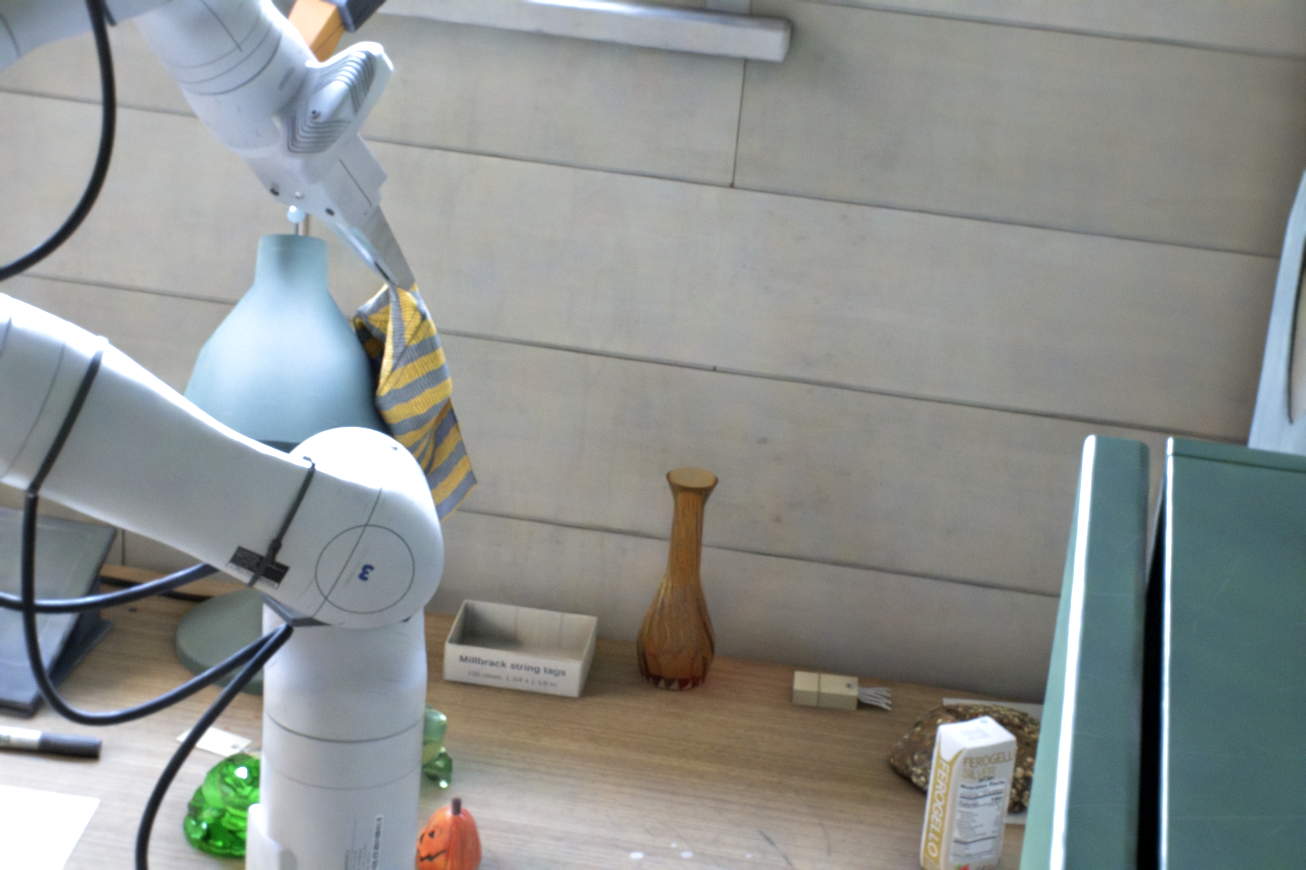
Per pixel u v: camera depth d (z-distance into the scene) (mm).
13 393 1578
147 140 2204
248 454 1625
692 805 2051
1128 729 604
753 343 2186
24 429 1584
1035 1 2058
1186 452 738
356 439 1703
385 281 1938
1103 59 2066
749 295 2172
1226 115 2066
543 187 2167
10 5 1584
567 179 2162
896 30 2081
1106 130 2084
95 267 2249
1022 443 2181
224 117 1732
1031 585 2222
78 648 2182
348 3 1777
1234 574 674
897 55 2088
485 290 2205
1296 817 574
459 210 2184
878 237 2140
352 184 1817
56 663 2114
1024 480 2191
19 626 2129
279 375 1909
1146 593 752
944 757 1953
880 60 2091
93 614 2209
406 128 2167
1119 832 566
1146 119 2076
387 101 2162
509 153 2162
